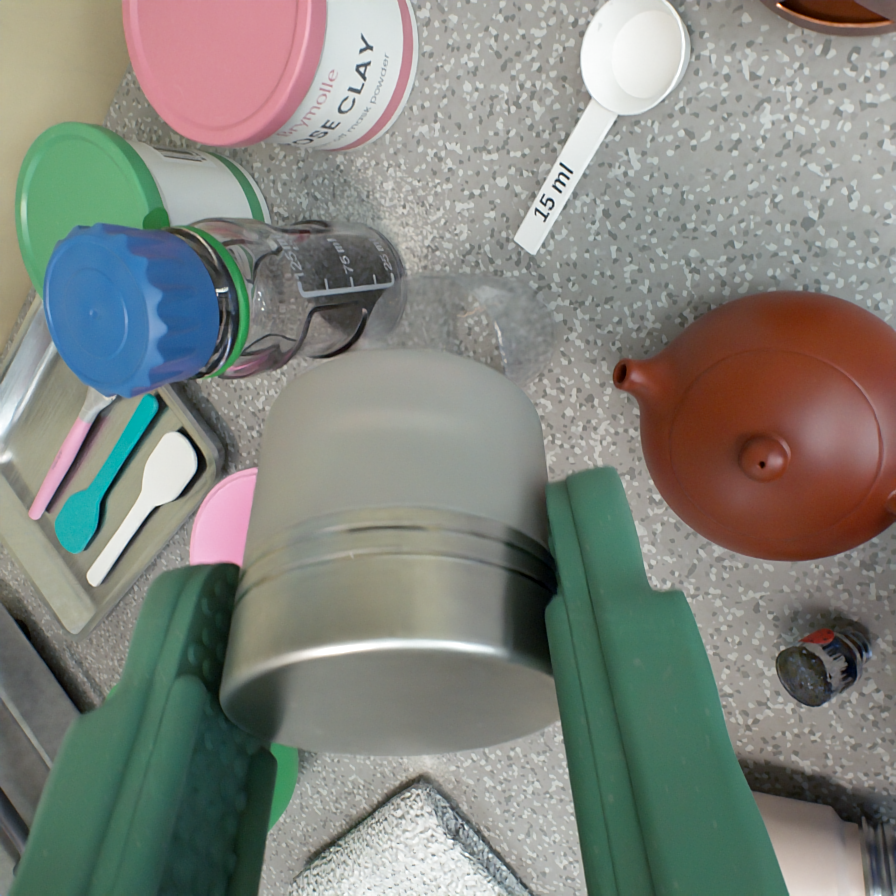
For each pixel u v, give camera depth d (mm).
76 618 507
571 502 99
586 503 98
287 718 104
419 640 85
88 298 225
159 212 255
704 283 277
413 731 111
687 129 267
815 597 285
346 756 432
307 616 88
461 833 395
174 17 267
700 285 278
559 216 297
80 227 223
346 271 293
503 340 321
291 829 473
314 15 242
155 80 279
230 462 419
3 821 441
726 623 305
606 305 296
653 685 76
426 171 319
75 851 82
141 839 82
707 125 264
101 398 443
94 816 84
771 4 232
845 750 294
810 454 213
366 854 408
